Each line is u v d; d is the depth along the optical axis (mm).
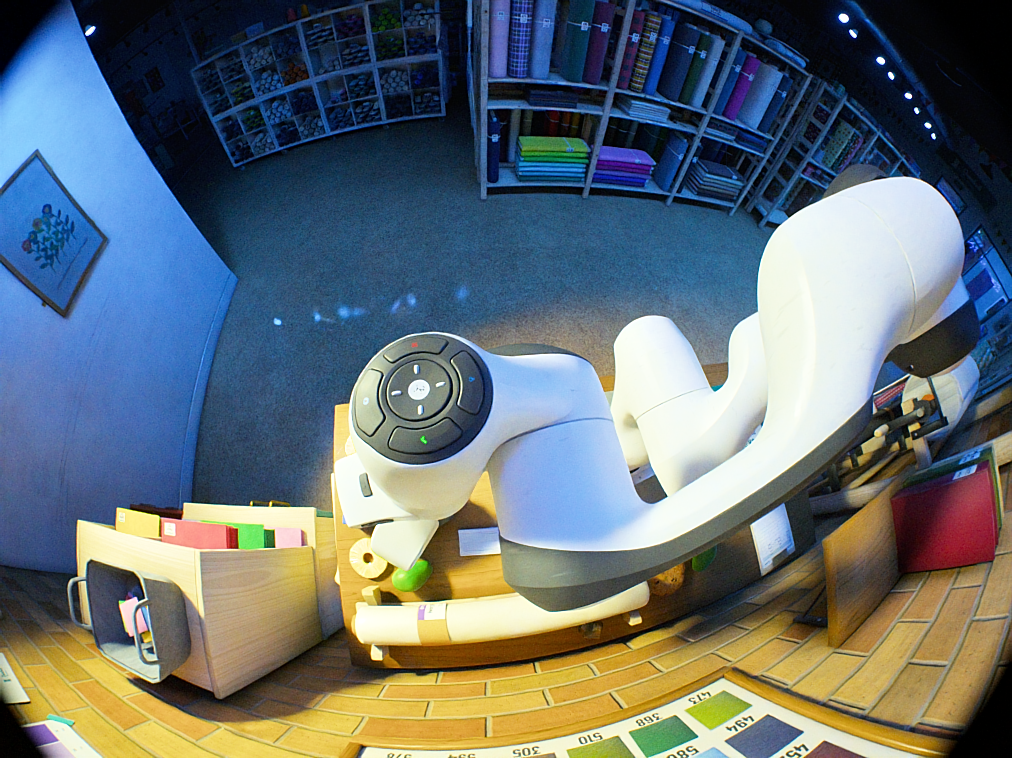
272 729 233
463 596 580
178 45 2703
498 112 1992
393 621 474
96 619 182
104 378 848
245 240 2269
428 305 1953
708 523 132
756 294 2153
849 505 677
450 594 581
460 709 369
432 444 137
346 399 1693
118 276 902
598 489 169
